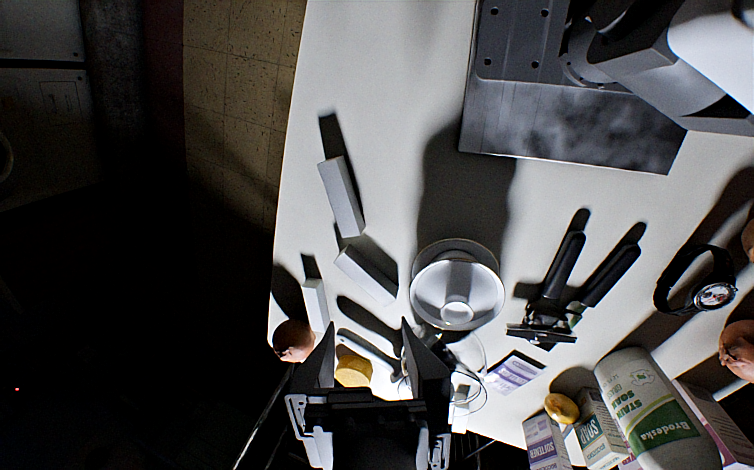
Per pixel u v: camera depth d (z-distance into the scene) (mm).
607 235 250
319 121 287
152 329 2814
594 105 197
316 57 256
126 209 1627
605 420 300
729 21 53
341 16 232
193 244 1808
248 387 2673
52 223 1199
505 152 237
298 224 360
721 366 269
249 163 1355
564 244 261
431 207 295
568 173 237
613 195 232
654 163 200
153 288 2325
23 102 905
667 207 220
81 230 1368
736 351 217
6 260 1031
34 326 2605
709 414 251
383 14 222
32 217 1140
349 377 449
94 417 2686
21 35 804
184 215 1698
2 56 775
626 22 90
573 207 249
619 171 222
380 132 274
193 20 1082
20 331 2497
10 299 1085
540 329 292
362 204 318
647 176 215
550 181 246
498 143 235
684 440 196
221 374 2741
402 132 268
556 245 272
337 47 247
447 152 264
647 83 98
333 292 399
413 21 219
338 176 283
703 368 278
